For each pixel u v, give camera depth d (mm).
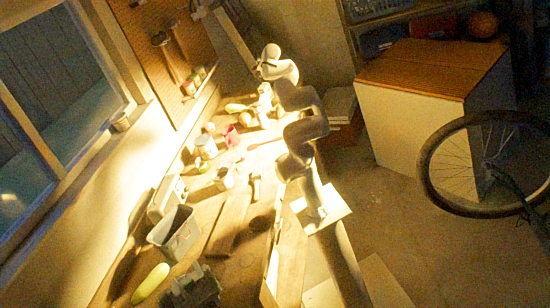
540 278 1871
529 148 2567
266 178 1875
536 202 1830
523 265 1948
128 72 1996
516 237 2083
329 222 1622
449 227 2275
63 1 1756
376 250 2315
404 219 2435
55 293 1348
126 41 2020
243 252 1525
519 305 1803
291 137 1329
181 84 2388
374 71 2638
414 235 2311
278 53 1624
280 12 3586
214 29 3062
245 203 1744
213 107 2710
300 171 1478
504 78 2344
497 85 2293
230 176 1904
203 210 1831
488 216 1921
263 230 1590
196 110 2532
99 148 1764
